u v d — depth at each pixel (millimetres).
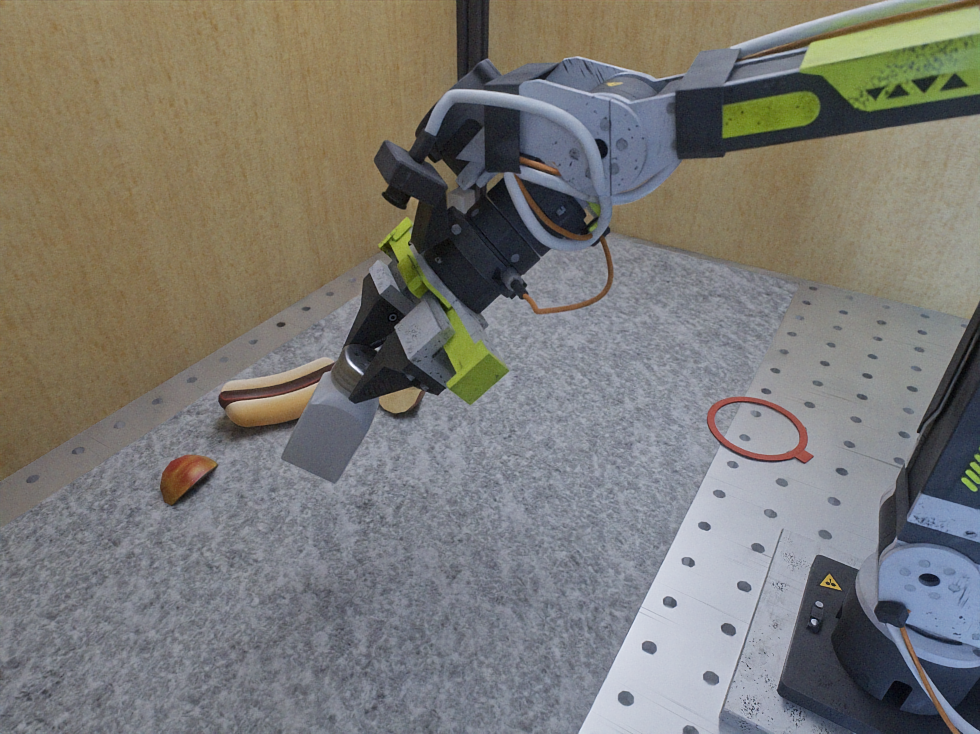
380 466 738
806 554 628
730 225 1110
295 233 973
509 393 843
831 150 981
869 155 960
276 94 869
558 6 1079
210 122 799
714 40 989
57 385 739
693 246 1160
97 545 649
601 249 1167
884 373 887
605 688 541
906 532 438
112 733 509
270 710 523
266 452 754
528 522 677
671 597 611
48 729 510
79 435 776
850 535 669
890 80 312
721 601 607
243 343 929
